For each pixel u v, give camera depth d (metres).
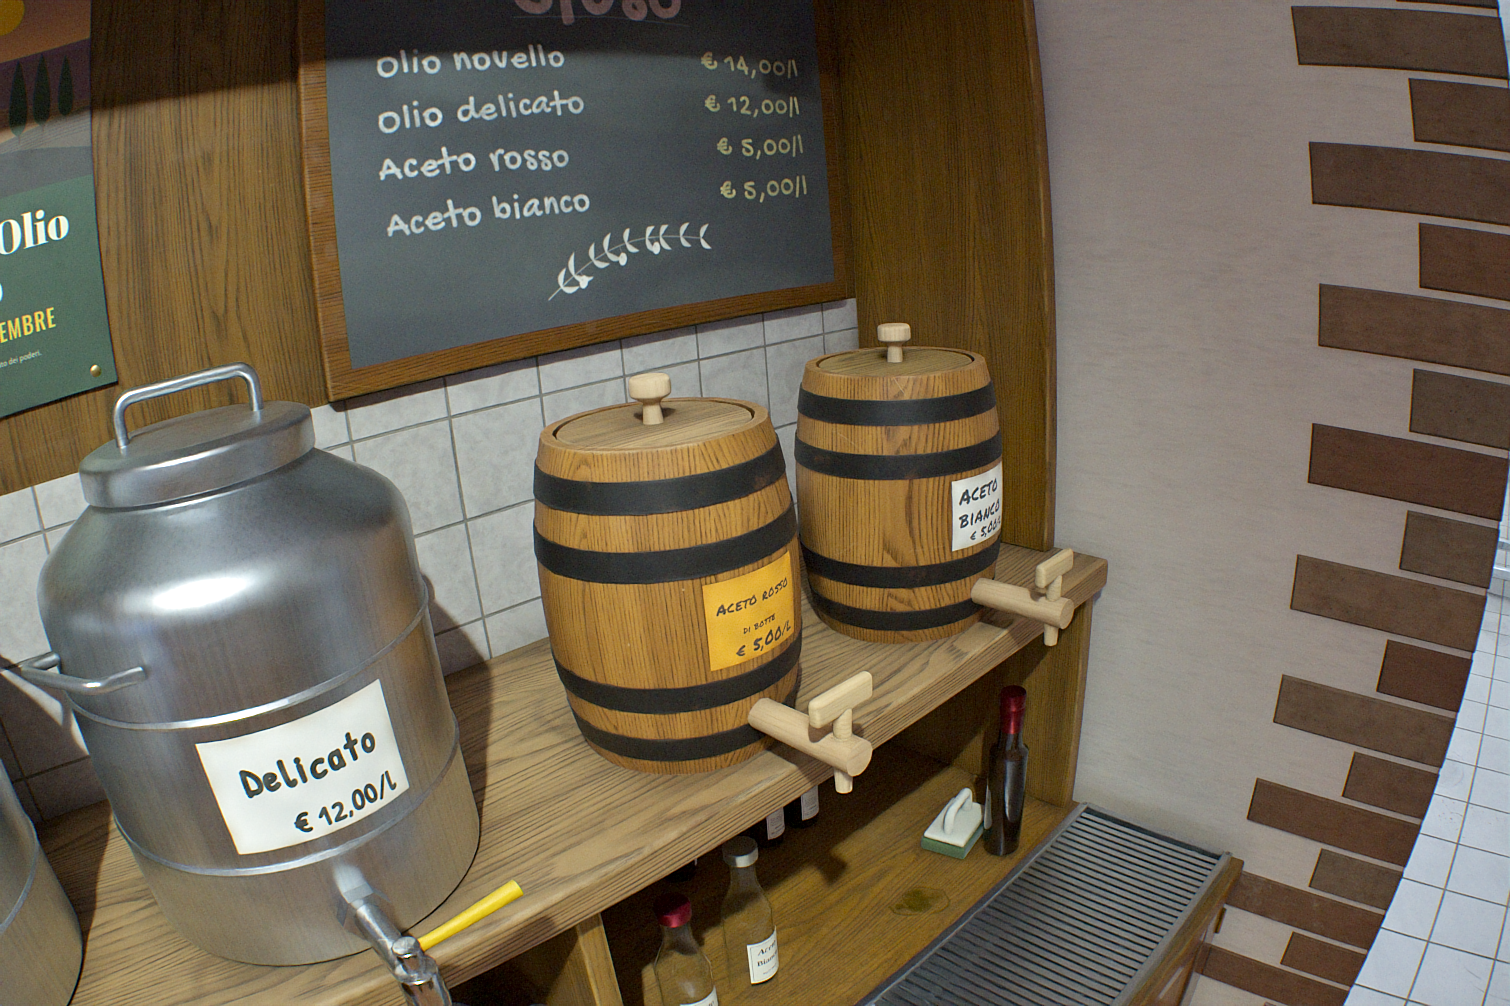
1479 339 0.669
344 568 0.487
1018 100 0.950
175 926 0.495
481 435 0.883
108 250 0.601
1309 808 0.915
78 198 0.568
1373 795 0.845
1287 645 0.916
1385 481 0.786
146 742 0.429
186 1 0.591
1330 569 0.856
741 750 0.717
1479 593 0.719
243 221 0.682
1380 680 0.825
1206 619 0.994
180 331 0.662
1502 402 0.662
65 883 0.529
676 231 0.979
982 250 1.047
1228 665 0.981
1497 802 1.731
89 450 0.619
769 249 1.073
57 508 0.604
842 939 0.968
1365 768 0.851
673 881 1.088
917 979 0.866
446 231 0.801
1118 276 0.979
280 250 0.711
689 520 0.644
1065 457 1.096
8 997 0.347
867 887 1.054
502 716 0.814
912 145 1.076
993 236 1.030
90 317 0.598
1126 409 1.016
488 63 0.791
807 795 1.167
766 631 0.691
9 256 0.534
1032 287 1.010
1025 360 1.044
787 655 0.720
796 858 1.122
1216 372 0.918
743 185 1.030
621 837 0.637
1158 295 0.947
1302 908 0.934
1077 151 0.970
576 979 0.661
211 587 0.429
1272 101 0.775
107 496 0.446
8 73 0.491
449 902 0.565
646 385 0.696
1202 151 0.856
